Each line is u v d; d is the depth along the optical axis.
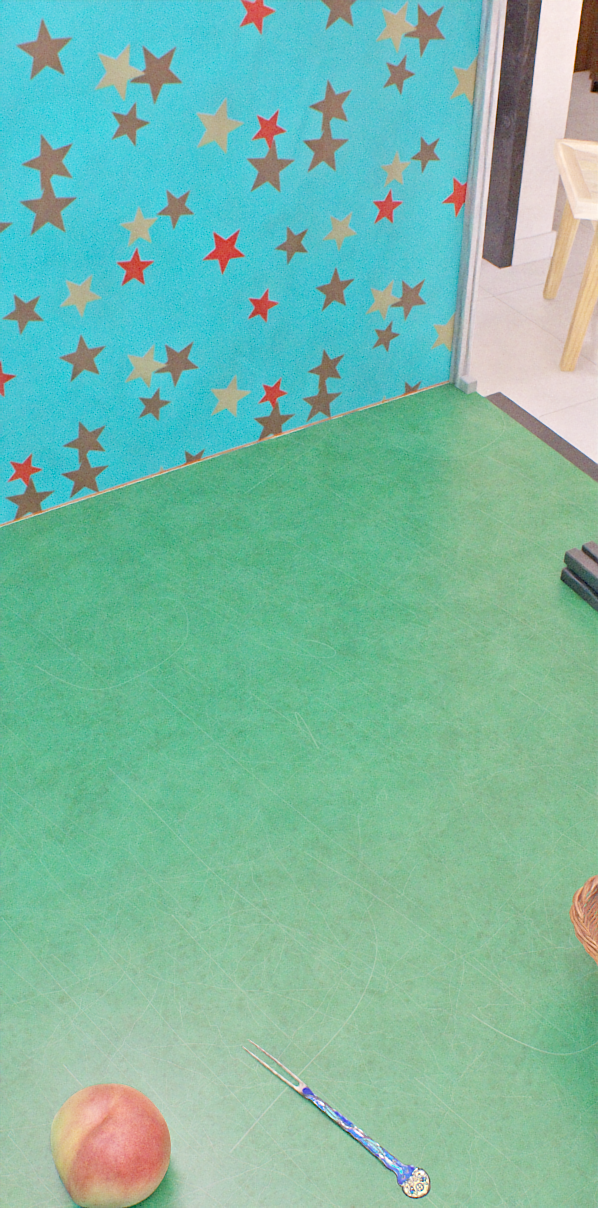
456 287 1.474
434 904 0.949
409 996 0.886
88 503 1.366
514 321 3.272
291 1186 0.776
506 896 0.954
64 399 1.277
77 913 0.944
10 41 1.018
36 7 1.011
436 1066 0.842
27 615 1.218
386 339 1.466
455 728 1.095
